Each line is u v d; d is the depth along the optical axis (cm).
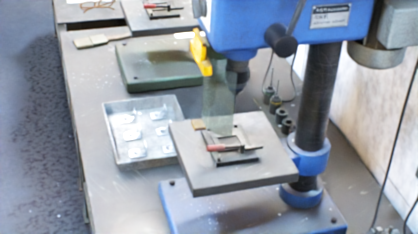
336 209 140.9
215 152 126.2
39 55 352.7
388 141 151.6
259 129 135.4
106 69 192.1
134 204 144.5
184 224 134.6
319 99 125.5
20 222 247.1
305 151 133.2
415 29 113.7
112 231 137.2
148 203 145.0
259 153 128.6
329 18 109.9
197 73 185.3
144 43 198.4
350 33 113.3
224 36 106.0
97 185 149.1
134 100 173.4
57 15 219.7
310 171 134.3
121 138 164.2
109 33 210.9
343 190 152.3
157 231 137.9
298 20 108.4
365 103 160.4
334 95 177.1
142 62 188.8
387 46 114.4
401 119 127.3
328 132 171.5
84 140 162.9
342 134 175.2
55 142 289.6
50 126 299.4
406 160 144.7
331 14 109.5
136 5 184.0
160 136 165.8
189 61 190.8
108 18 219.9
